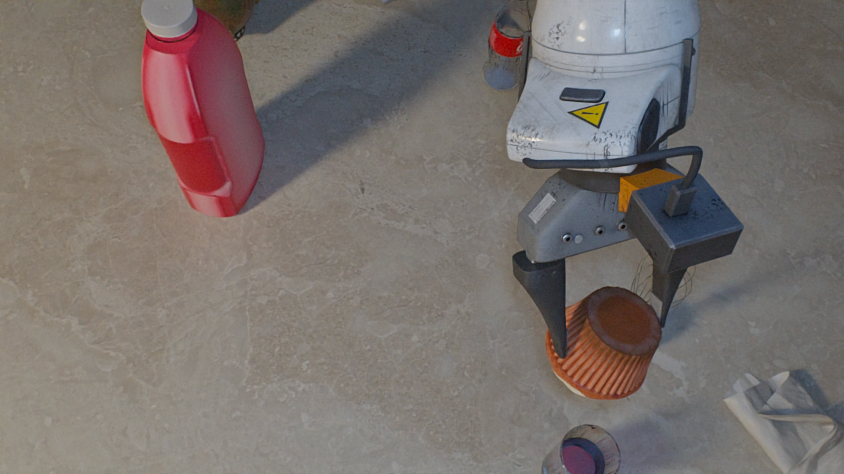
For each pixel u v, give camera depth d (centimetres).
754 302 92.7
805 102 105.5
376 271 92.0
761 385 87.3
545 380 87.4
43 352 86.0
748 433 86.0
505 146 100.2
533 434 84.8
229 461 82.1
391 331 89.0
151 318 88.2
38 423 82.8
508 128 38.4
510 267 93.1
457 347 88.6
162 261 91.2
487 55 106.2
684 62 39.1
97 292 89.2
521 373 87.7
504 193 97.3
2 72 101.2
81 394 84.3
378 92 102.8
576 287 92.4
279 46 105.1
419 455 83.3
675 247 38.0
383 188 96.7
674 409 86.8
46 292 88.9
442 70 104.8
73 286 89.4
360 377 86.6
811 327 91.7
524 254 48.3
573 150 36.9
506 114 102.3
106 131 98.2
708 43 109.0
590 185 44.1
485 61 105.8
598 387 52.2
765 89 106.1
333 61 104.5
